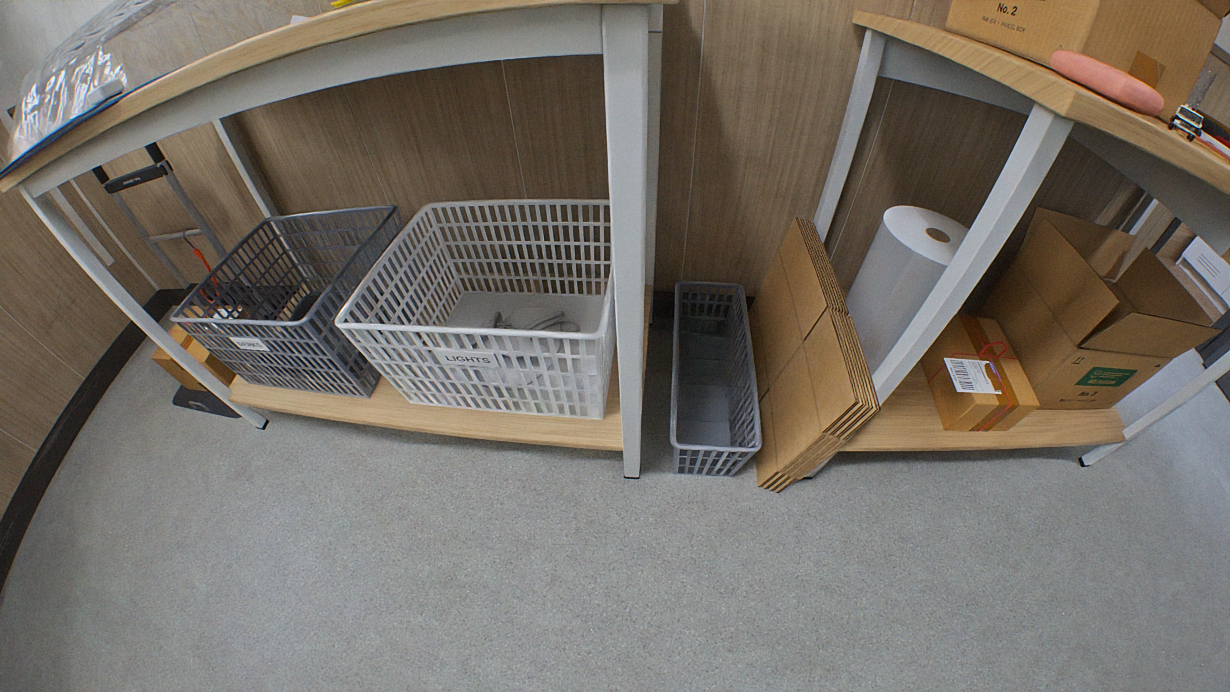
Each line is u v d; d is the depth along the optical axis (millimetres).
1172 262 1385
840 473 757
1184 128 167
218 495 695
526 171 735
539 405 706
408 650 544
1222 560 459
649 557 667
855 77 519
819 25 475
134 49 422
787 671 527
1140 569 520
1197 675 312
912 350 429
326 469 759
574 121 650
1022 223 682
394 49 212
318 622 555
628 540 687
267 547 635
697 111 621
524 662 546
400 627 569
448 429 677
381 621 572
